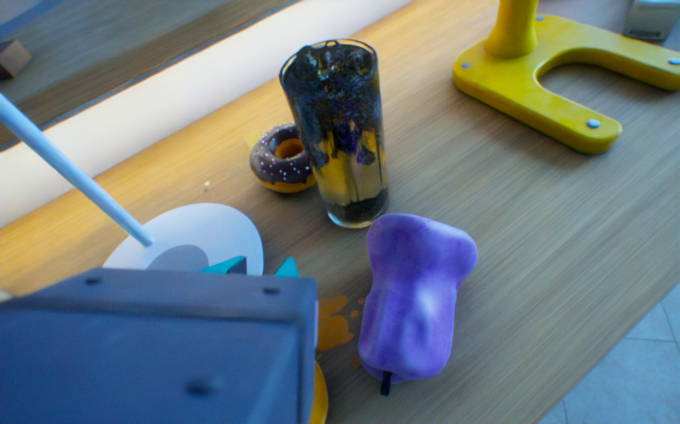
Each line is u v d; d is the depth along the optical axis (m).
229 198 0.443
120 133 0.506
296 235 0.391
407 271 0.261
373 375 0.276
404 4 0.652
